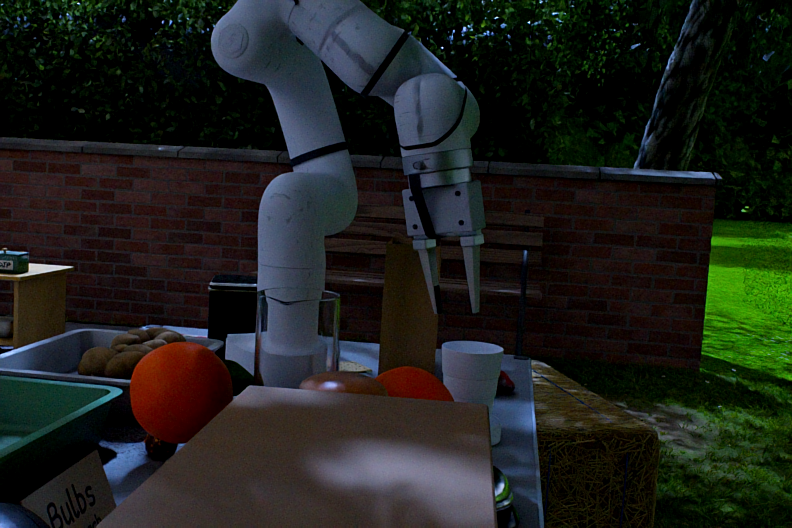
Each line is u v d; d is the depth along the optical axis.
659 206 4.573
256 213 4.932
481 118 5.291
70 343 1.143
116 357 0.970
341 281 4.289
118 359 0.968
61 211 5.130
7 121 5.802
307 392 0.683
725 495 2.767
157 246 5.047
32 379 0.903
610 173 4.566
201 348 0.822
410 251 1.182
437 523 0.437
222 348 1.175
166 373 0.788
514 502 0.774
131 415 0.932
